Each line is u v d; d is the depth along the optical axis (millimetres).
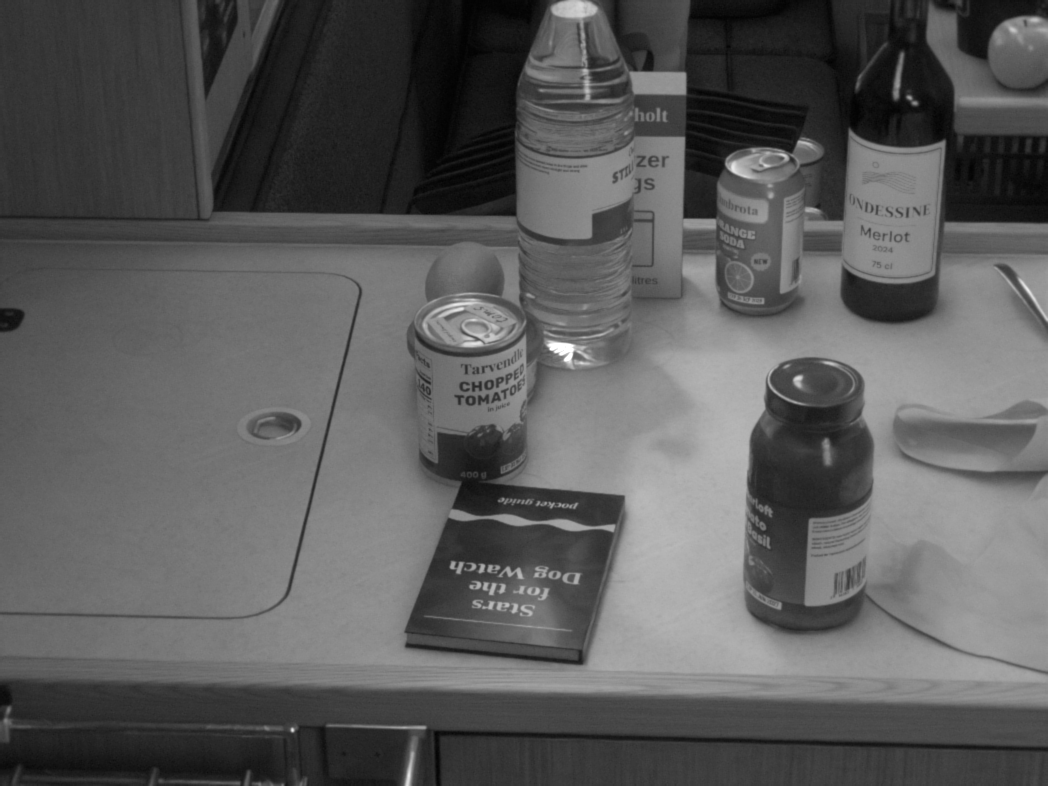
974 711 1456
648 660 1525
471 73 3452
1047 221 3991
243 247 2011
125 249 2011
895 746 1479
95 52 1941
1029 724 1459
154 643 1548
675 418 1772
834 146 3235
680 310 1909
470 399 1660
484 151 2129
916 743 1472
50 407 1797
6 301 1937
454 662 1526
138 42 1934
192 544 1642
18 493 1699
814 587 1525
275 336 1883
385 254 1997
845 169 3196
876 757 1481
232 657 1534
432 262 1984
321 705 1483
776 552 1521
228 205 2128
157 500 1689
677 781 1500
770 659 1524
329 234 2006
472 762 1502
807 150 2949
